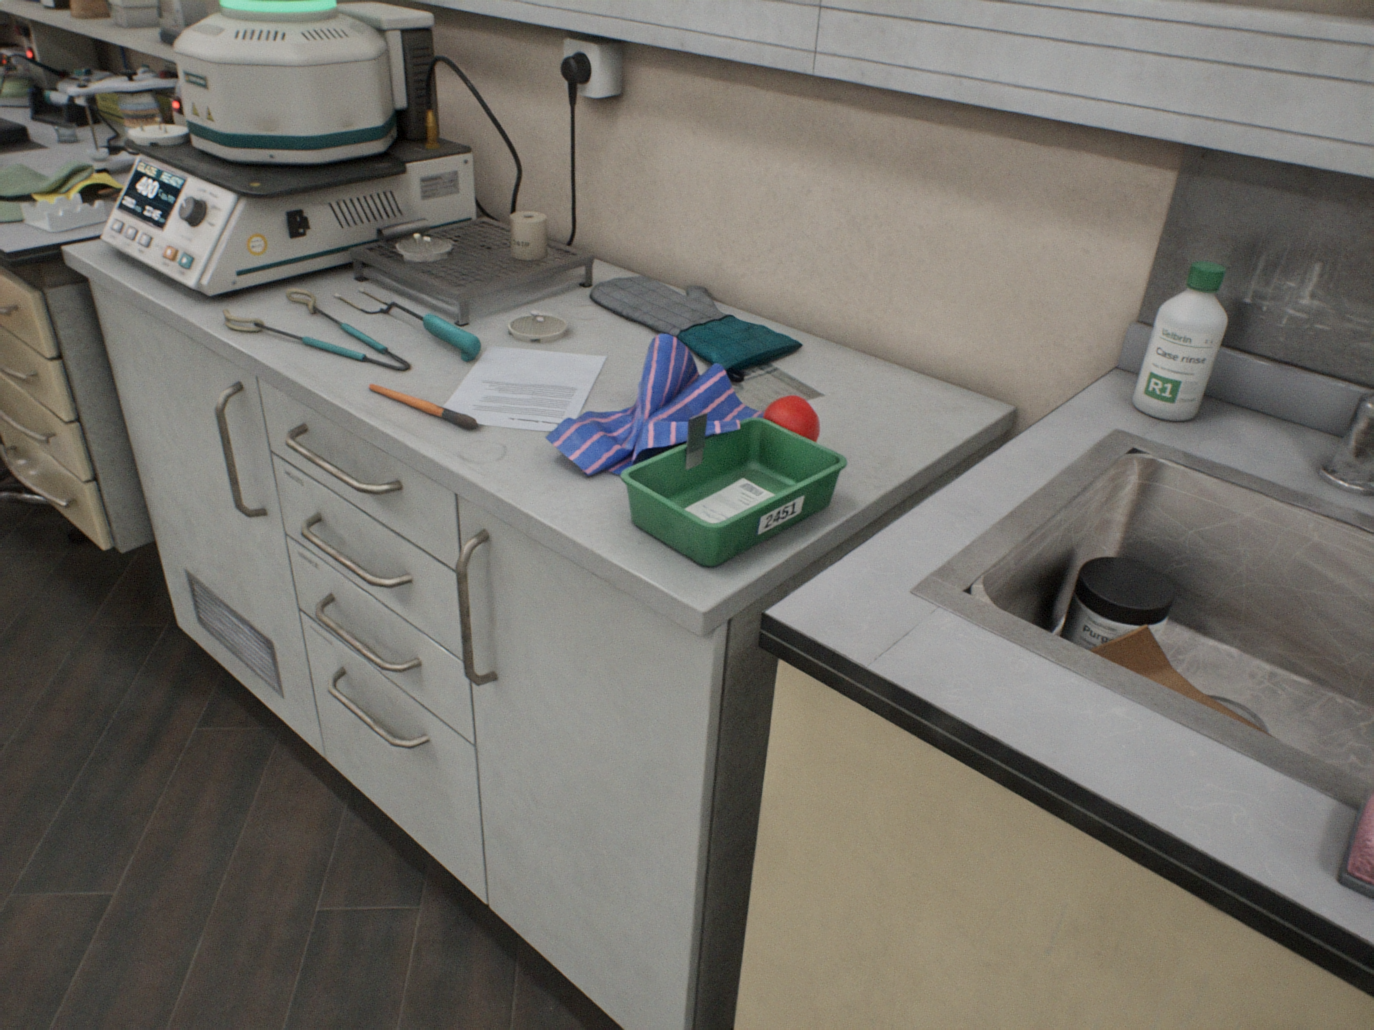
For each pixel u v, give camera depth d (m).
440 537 1.156
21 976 1.438
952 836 0.708
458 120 1.722
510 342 1.319
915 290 1.270
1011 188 1.145
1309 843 0.569
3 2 2.221
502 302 1.436
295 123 1.399
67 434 1.698
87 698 1.906
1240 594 0.944
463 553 1.074
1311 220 0.965
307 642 1.534
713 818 1.039
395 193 1.522
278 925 1.525
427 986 1.454
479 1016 1.420
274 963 1.473
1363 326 0.968
